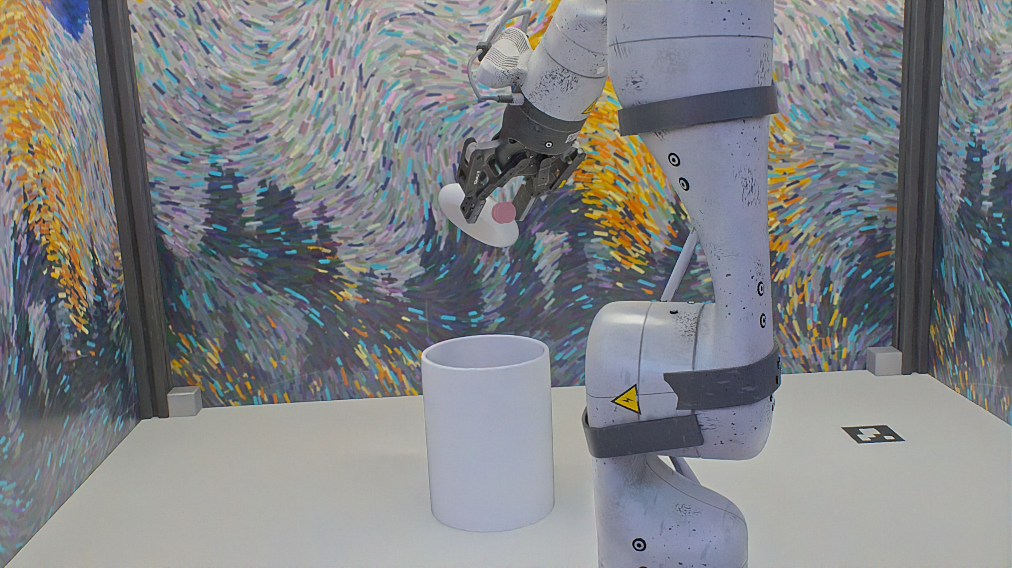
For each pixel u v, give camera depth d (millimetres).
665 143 544
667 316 573
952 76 1384
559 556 988
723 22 520
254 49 1404
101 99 1370
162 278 1462
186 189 1438
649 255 1489
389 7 1401
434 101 1430
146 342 1449
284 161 1437
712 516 596
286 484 1199
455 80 1425
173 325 1477
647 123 539
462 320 1496
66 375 1204
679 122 528
